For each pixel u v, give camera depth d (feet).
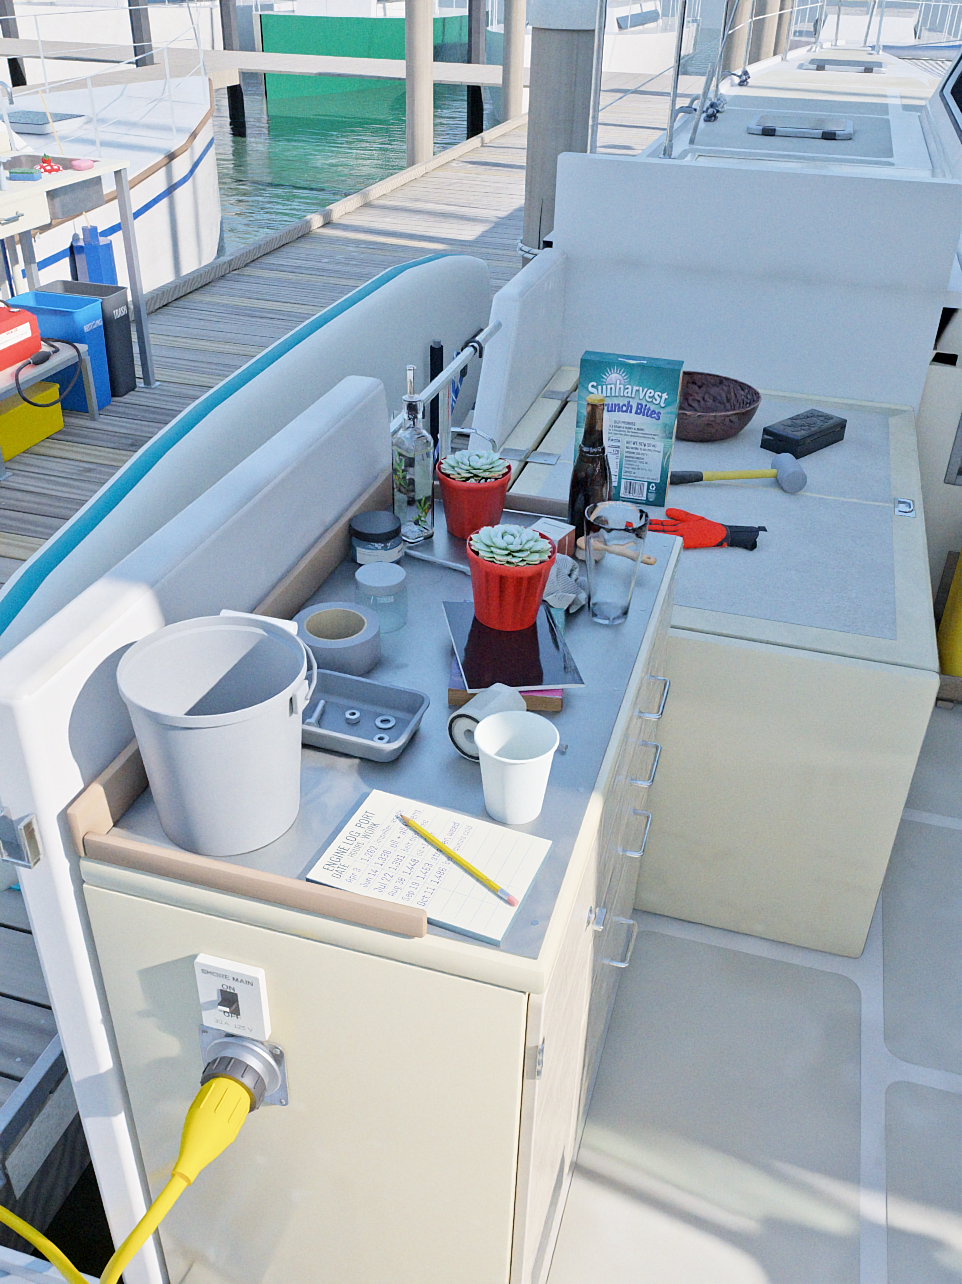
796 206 9.114
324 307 19.398
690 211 9.361
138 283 15.076
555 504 6.035
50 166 14.083
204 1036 4.056
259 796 3.692
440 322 11.676
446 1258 4.371
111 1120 4.531
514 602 4.774
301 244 23.285
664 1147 6.010
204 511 4.546
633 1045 6.560
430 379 11.490
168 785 3.637
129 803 3.978
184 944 3.845
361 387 5.837
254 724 3.511
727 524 7.541
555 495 7.872
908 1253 5.556
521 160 32.773
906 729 6.204
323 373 9.051
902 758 6.303
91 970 4.098
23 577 6.256
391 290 10.382
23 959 7.007
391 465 6.132
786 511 7.736
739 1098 6.276
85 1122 4.597
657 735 6.698
